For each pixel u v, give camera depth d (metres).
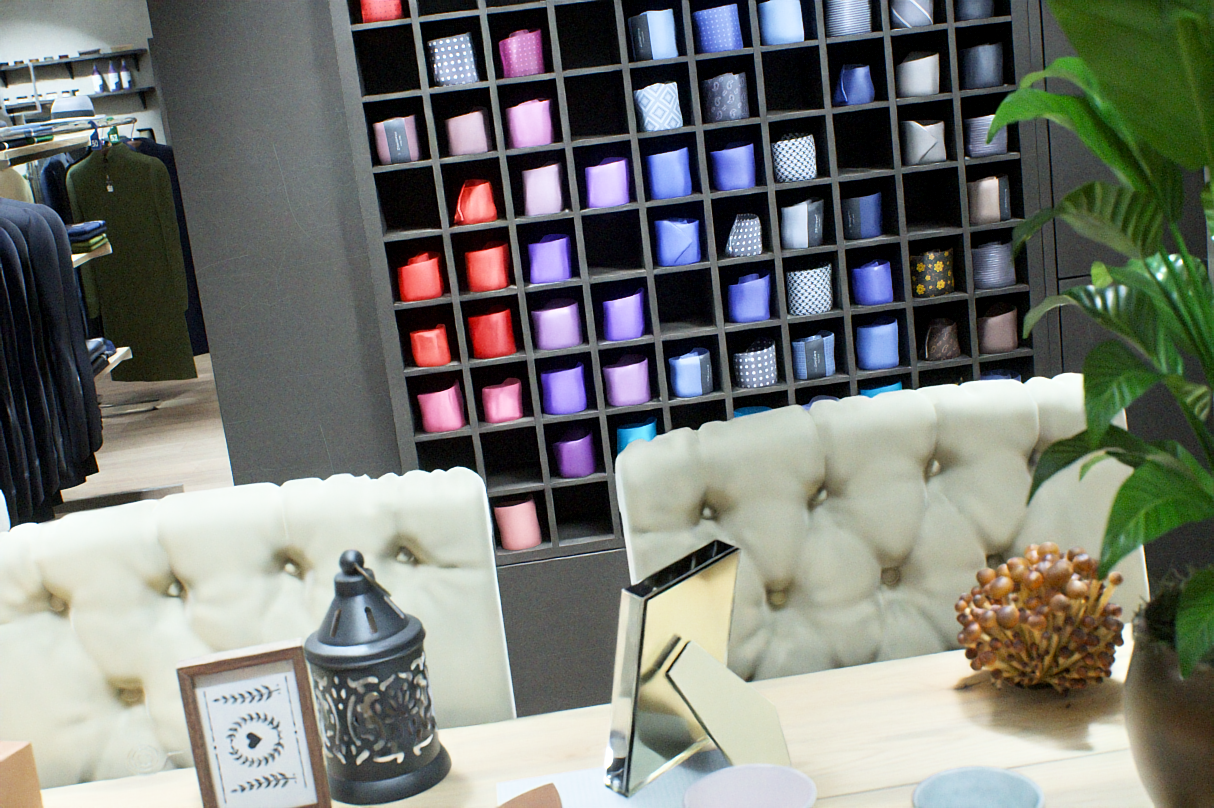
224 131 2.541
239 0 2.500
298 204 2.576
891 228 2.680
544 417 2.651
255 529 1.464
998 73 2.605
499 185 2.720
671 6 2.641
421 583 1.486
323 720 1.363
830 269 2.661
